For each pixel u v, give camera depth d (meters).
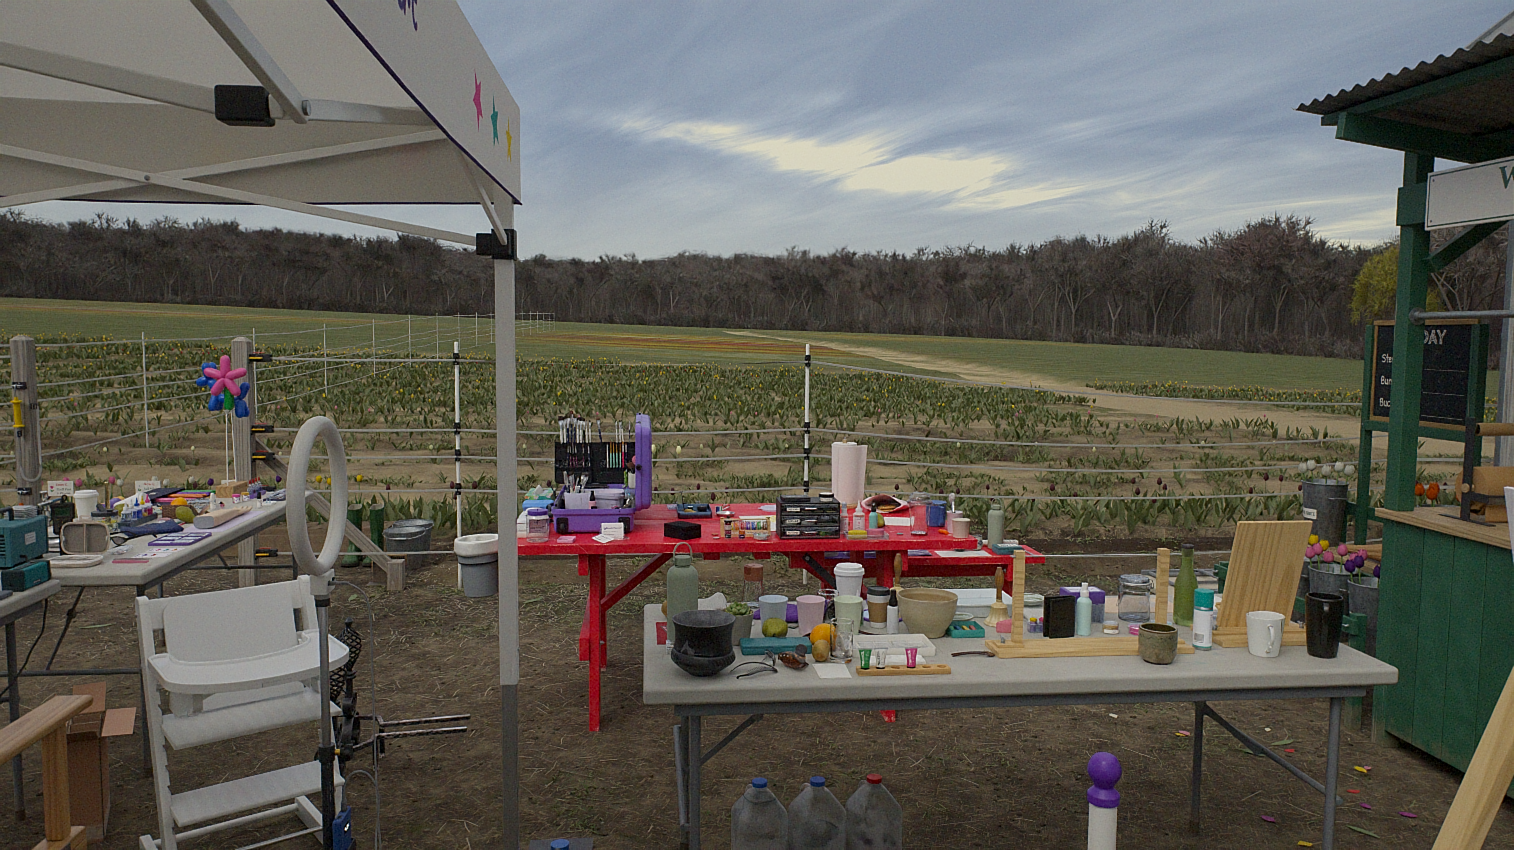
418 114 1.539
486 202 2.098
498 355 2.465
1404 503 3.931
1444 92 3.403
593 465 4.918
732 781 3.662
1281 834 3.301
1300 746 4.014
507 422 2.480
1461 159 3.802
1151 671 2.540
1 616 3.086
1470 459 3.723
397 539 6.807
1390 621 3.966
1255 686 2.546
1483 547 3.526
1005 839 3.254
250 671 2.791
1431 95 3.447
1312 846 3.224
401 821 3.345
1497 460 6.341
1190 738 4.086
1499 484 3.678
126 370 22.746
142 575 3.500
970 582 6.645
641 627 5.573
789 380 27.336
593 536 4.176
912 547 4.149
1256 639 2.660
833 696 2.440
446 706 4.375
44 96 2.363
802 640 2.692
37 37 2.184
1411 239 3.853
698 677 2.471
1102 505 8.912
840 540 4.131
